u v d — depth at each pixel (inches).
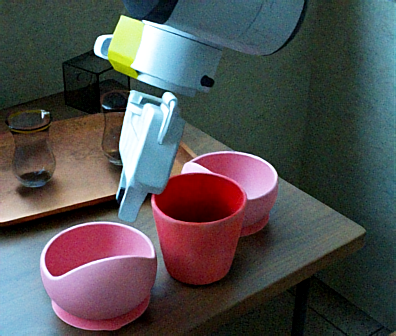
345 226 36.86
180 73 28.25
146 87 57.87
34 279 32.80
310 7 65.64
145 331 30.09
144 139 26.46
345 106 67.03
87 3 51.38
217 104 63.54
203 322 30.75
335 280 75.51
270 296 33.18
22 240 35.30
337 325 71.47
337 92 67.32
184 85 28.42
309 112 71.19
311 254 34.81
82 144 43.52
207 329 31.09
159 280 32.94
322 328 71.07
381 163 65.50
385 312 70.80
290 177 74.35
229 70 62.71
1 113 47.00
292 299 74.71
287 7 25.33
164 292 32.24
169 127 26.26
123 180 31.92
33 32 49.72
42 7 49.35
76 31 51.78
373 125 64.93
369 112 64.86
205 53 28.47
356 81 65.01
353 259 72.32
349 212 70.79
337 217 37.54
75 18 51.29
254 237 35.91
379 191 66.72
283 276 33.37
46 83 52.06
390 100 62.49
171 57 28.11
